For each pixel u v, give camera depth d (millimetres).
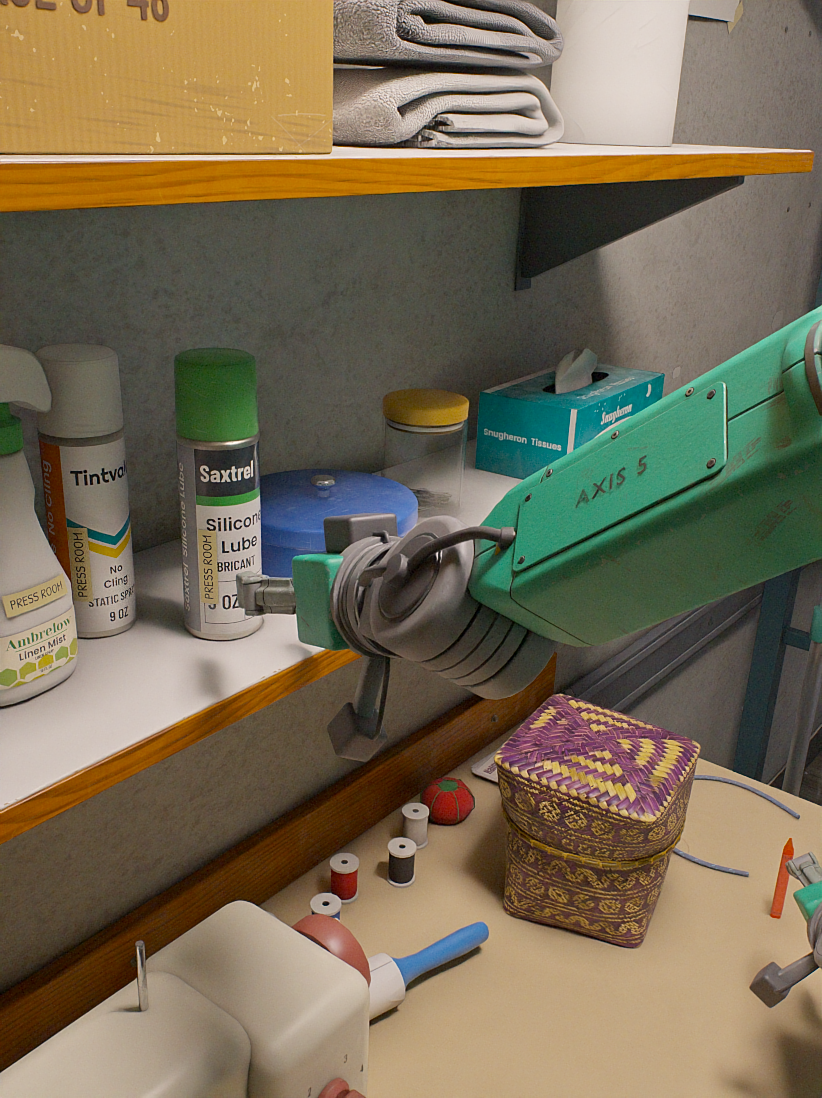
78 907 987
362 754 622
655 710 2004
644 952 1127
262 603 668
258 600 670
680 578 430
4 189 451
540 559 456
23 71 469
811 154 1127
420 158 650
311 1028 679
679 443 416
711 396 413
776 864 1269
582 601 455
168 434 922
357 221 1034
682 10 1024
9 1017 931
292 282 988
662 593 441
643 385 1213
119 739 654
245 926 754
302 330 1015
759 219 1776
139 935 1032
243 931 749
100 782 636
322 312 1029
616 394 1157
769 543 403
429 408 974
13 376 637
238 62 551
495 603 481
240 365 712
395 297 1107
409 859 1196
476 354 1247
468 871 1236
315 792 1229
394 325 1118
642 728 1179
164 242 866
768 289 1887
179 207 869
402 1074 974
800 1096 969
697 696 2166
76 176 475
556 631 485
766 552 408
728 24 1509
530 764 1104
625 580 437
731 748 2441
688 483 401
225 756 1090
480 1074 977
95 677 723
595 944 1135
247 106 563
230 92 553
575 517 449
